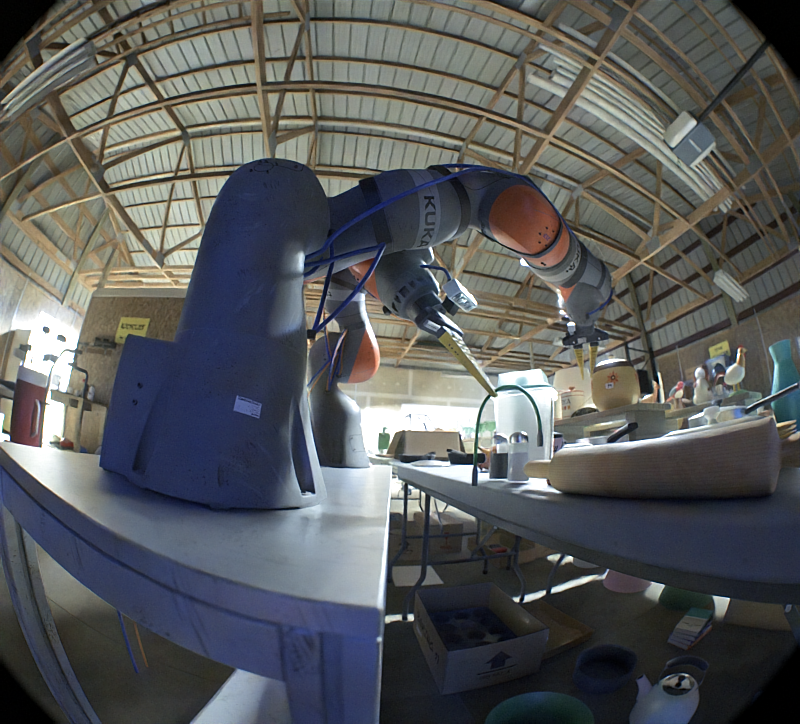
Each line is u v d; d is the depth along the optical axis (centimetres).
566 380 137.5
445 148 415.4
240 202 27.3
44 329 91.0
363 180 40.7
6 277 169.5
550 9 120.6
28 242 206.7
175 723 19.0
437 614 91.7
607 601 87.8
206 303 26.4
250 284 27.6
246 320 27.2
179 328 27.1
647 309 518.5
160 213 465.2
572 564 144.2
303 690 7.1
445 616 90.5
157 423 22.8
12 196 131.5
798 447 5.7
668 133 109.7
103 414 250.3
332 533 18.2
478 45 196.7
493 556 115.3
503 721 33.3
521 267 632.2
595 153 339.3
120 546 8.5
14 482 8.5
